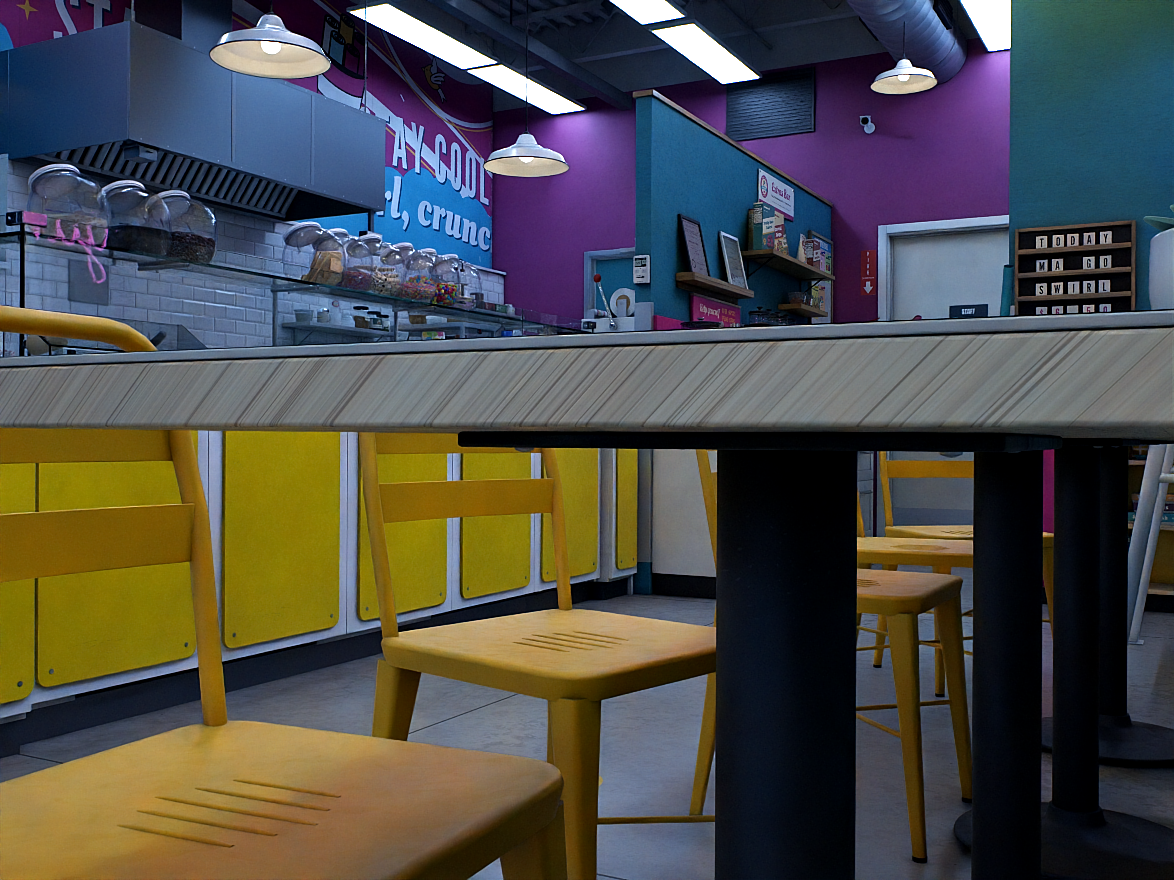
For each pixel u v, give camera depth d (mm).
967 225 7425
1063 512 2023
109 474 2831
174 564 3011
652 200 5339
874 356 304
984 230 7439
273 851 772
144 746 1007
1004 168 7331
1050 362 285
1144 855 1933
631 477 5258
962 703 2287
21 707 2571
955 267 7545
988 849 1315
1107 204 5201
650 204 5328
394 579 3826
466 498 1732
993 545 1311
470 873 795
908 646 1987
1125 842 1973
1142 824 2098
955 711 2293
